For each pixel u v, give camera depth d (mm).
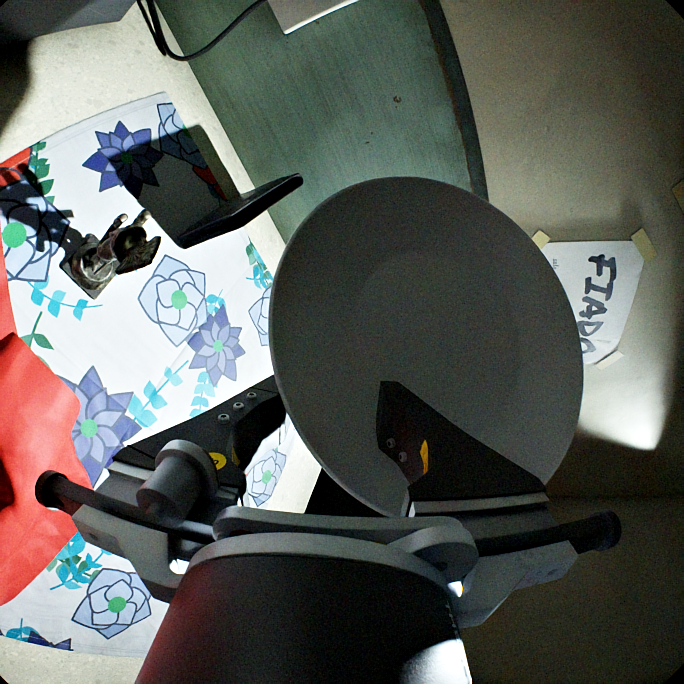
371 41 185
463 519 63
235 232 319
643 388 345
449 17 149
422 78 200
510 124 203
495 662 496
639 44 91
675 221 178
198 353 278
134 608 175
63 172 150
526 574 50
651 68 99
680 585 348
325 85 229
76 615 127
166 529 59
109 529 53
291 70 224
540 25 125
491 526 60
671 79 94
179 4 171
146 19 167
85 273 170
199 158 265
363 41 187
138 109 194
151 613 187
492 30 145
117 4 113
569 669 376
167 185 237
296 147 290
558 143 195
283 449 389
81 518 53
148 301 230
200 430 91
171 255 249
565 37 123
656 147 145
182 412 259
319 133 271
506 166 234
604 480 604
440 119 224
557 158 205
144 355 227
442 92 204
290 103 252
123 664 141
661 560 443
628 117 143
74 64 127
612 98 140
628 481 570
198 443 84
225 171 300
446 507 65
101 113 164
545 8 111
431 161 259
